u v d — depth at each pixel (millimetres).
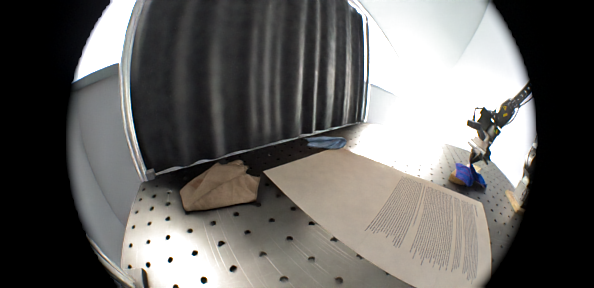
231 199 247
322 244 178
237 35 378
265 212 242
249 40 406
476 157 212
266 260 146
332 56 733
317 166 425
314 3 523
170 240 126
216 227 187
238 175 342
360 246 166
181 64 284
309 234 198
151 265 63
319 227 212
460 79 1423
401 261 120
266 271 129
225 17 318
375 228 196
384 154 510
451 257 79
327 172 391
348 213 240
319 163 443
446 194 230
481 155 191
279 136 637
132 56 151
